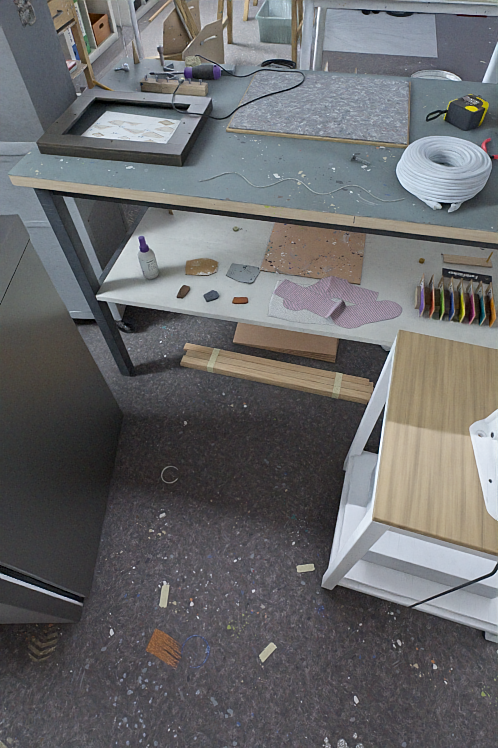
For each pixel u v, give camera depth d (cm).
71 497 105.2
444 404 72.3
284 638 110.0
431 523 61.1
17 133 107.3
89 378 118.1
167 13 389.2
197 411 149.1
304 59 212.2
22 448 83.5
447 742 97.9
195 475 135.7
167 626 112.0
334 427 144.6
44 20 104.8
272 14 382.6
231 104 107.8
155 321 173.7
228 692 103.9
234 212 90.8
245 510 129.1
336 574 97.8
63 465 101.2
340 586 116.7
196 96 110.8
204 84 109.7
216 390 154.0
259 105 105.3
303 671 106.0
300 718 100.8
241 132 99.2
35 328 89.3
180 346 166.0
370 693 103.2
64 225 103.9
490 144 94.5
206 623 112.3
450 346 79.4
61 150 93.8
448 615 100.7
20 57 95.8
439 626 110.9
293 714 101.2
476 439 67.5
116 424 140.3
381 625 111.3
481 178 78.2
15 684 105.5
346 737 98.7
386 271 126.9
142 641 110.2
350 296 120.9
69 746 98.6
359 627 111.1
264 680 105.1
